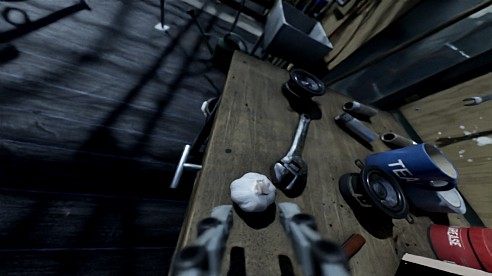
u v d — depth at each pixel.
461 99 0.444
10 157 0.684
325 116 0.362
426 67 5.570
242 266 0.145
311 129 0.311
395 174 0.280
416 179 0.265
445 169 0.271
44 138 0.766
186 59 1.514
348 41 0.927
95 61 1.105
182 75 1.378
